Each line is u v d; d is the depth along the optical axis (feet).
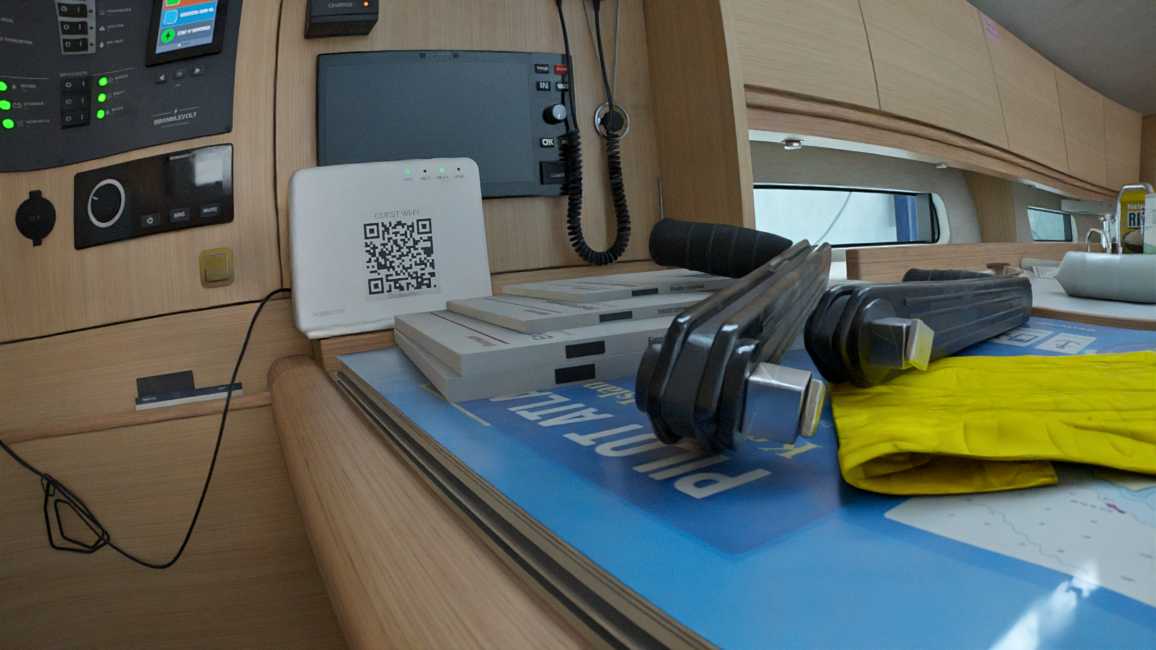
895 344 0.760
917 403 0.750
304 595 1.709
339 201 1.700
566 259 2.302
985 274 1.373
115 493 1.416
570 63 2.165
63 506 1.326
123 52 1.480
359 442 0.941
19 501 1.262
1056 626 0.263
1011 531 0.391
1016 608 0.292
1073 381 0.733
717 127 2.126
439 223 1.839
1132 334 1.007
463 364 0.988
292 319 1.891
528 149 2.152
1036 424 0.507
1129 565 0.301
